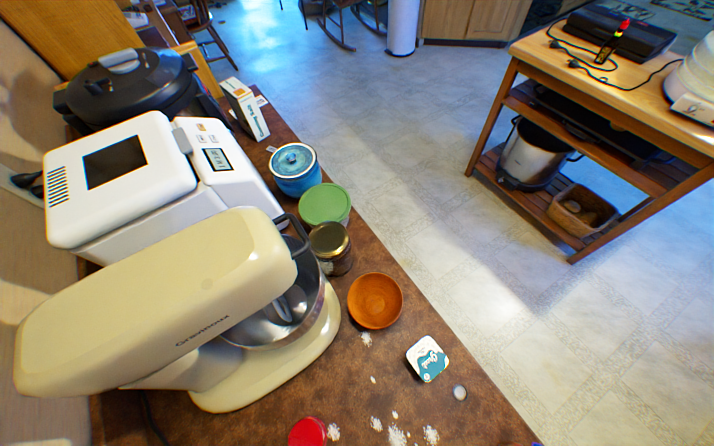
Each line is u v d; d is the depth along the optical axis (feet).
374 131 7.455
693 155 3.047
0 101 2.246
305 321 1.447
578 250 4.897
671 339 4.451
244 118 2.866
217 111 2.763
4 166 1.905
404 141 7.188
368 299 2.064
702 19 9.512
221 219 1.175
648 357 4.337
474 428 1.649
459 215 5.907
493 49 9.267
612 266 5.136
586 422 3.958
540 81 4.016
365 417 1.707
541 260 5.274
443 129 7.345
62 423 1.389
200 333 1.141
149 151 1.660
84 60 3.462
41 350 0.931
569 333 4.581
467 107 7.764
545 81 3.959
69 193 1.516
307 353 1.817
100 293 1.027
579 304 4.813
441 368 1.672
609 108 3.479
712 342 4.396
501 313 4.807
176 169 1.571
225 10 12.133
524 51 3.939
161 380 1.320
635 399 4.066
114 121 2.186
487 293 5.002
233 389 1.725
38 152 2.333
